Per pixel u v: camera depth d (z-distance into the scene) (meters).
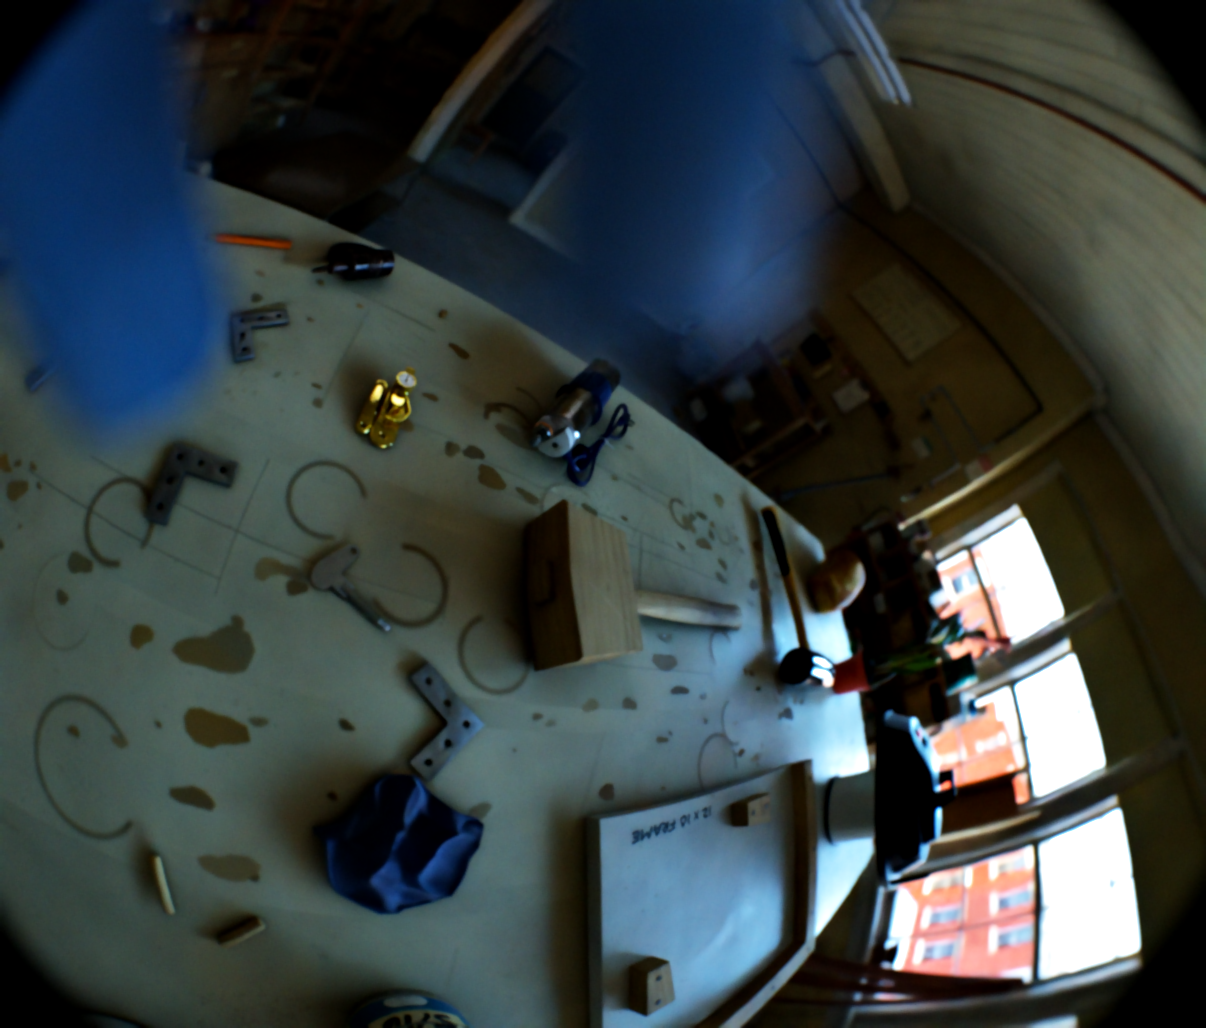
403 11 1.754
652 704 0.364
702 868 0.271
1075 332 0.886
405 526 0.281
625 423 0.525
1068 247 0.565
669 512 0.549
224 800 0.106
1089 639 0.763
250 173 0.663
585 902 0.208
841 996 0.510
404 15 1.829
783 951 0.249
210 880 0.067
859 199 2.479
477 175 3.098
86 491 0.097
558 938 0.176
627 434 0.570
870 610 1.819
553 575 0.301
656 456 0.599
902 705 1.398
